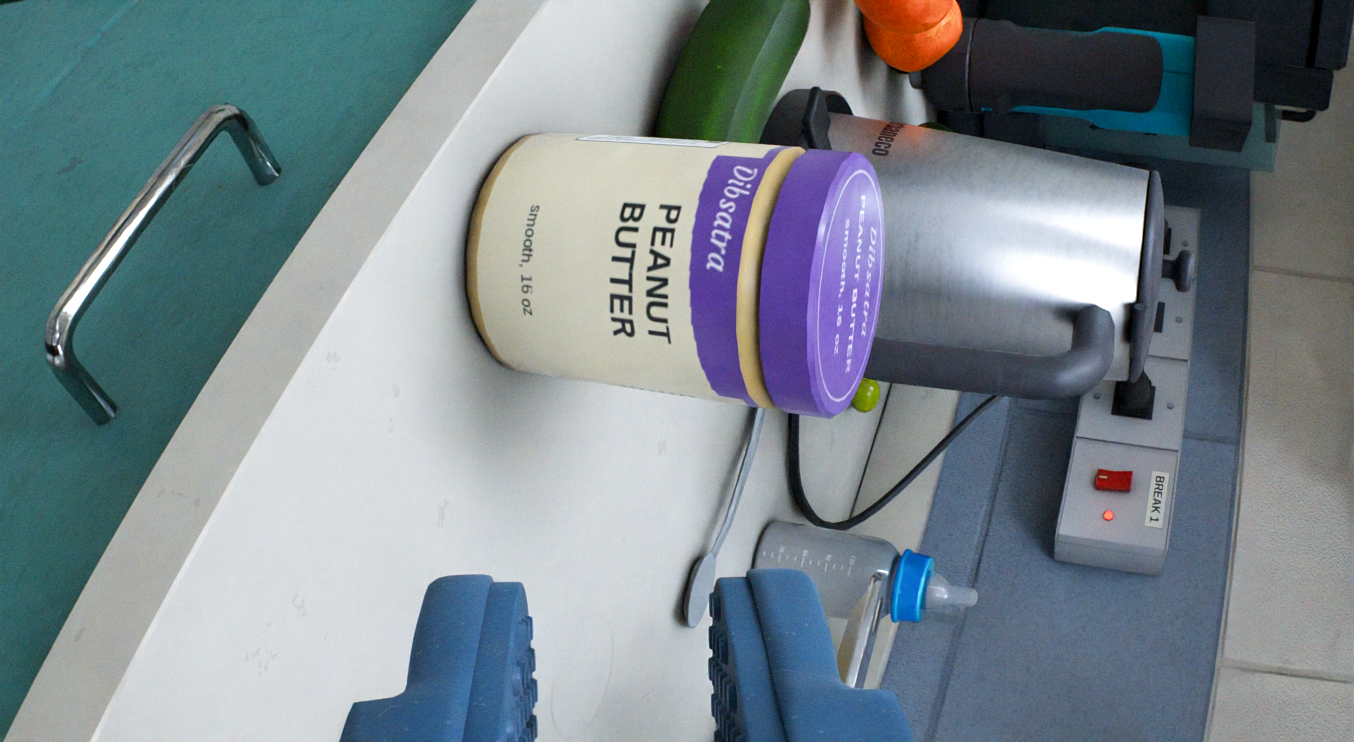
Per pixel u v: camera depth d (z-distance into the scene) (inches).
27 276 16.09
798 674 4.09
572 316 14.35
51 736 9.79
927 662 33.32
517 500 17.04
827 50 28.22
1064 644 32.59
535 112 16.07
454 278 14.81
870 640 20.32
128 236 13.38
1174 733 29.93
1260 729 29.23
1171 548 33.64
